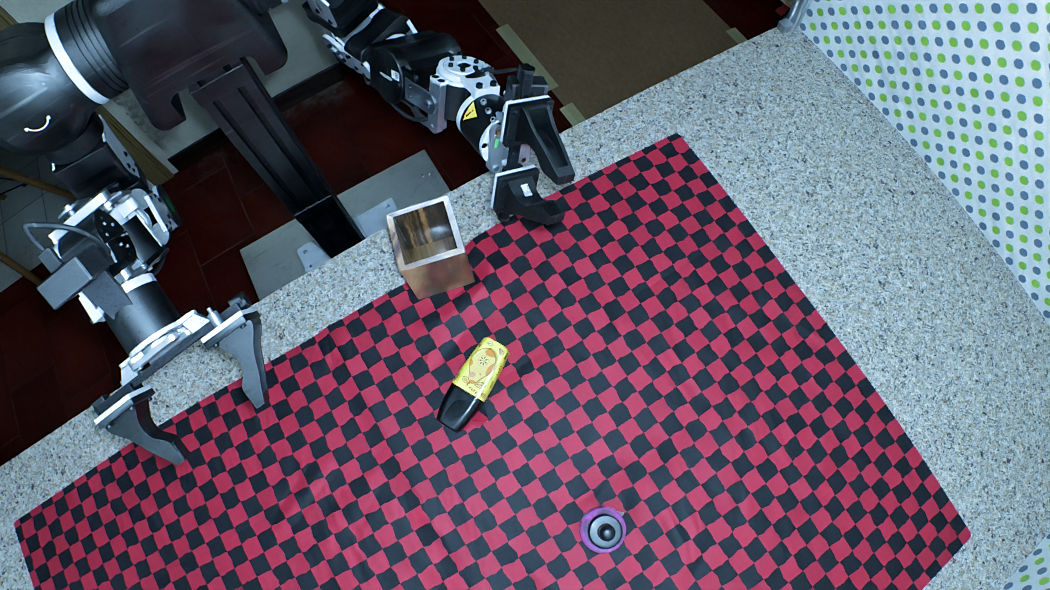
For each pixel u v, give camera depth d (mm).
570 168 493
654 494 644
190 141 1695
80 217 417
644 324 715
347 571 616
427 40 630
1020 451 644
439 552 624
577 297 728
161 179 1727
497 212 576
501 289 731
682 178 786
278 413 680
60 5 1090
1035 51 540
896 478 641
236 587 607
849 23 789
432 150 1763
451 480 652
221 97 550
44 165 1796
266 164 684
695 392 684
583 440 667
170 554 617
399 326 717
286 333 716
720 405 678
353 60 666
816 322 712
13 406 1484
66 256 407
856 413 671
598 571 616
